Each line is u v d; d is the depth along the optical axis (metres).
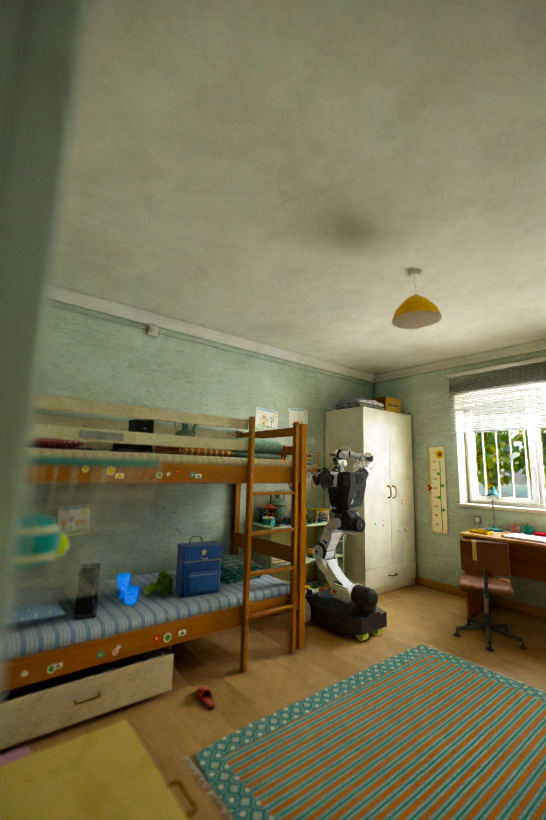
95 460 0.691
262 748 1.731
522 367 3.807
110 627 2.013
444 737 1.835
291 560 2.757
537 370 3.669
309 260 2.380
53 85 0.376
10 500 0.317
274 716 1.958
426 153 1.564
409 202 1.849
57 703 1.797
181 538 3.260
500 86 1.287
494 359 4.025
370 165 1.632
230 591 2.586
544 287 2.644
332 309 3.090
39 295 0.348
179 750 1.716
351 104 1.364
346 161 1.614
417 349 4.029
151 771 1.032
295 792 1.499
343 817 1.396
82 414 2.883
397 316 2.382
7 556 0.312
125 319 3.169
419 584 4.357
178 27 1.139
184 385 3.438
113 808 0.917
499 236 2.093
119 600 2.358
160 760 1.655
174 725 1.882
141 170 1.692
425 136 1.485
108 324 3.078
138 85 1.315
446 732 1.871
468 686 2.285
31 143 0.358
